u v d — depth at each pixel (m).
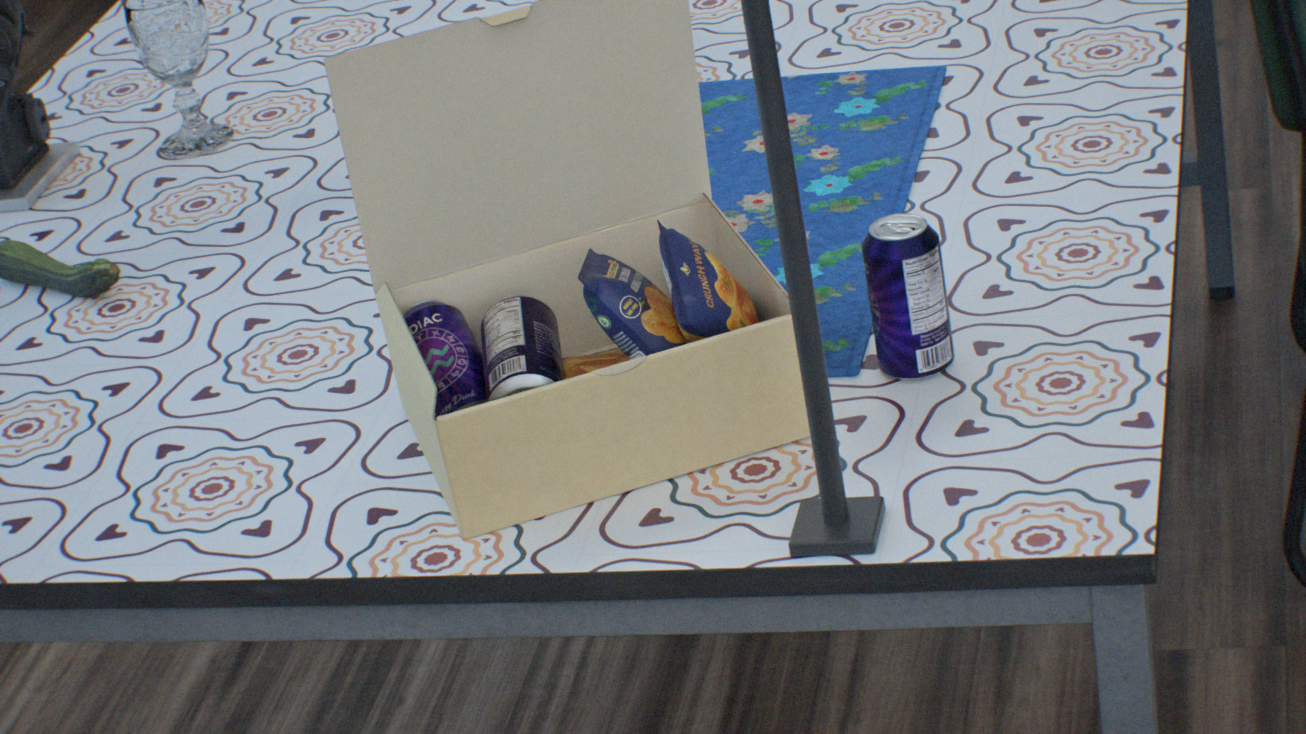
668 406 1.919
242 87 2.844
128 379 2.247
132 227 2.547
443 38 1.942
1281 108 2.749
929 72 2.549
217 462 2.086
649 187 2.084
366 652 3.256
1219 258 3.669
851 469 1.917
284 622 1.943
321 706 3.164
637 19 1.986
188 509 2.026
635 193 2.083
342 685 3.198
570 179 2.055
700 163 2.086
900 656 3.061
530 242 2.080
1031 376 1.994
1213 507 3.228
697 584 1.838
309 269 2.388
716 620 1.862
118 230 2.546
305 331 2.273
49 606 1.971
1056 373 1.992
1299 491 2.923
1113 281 2.110
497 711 3.096
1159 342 2.008
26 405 2.235
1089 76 2.489
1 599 1.978
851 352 2.067
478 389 1.992
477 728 3.072
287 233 2.469
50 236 2.563
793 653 3.104
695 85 2.039
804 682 3.047
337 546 1.939
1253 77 4.377
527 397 1.883
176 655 3.318
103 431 2.168
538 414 1.891
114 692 3.263
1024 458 1.890
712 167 2.430
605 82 2.011
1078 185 2.279
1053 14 2.645
